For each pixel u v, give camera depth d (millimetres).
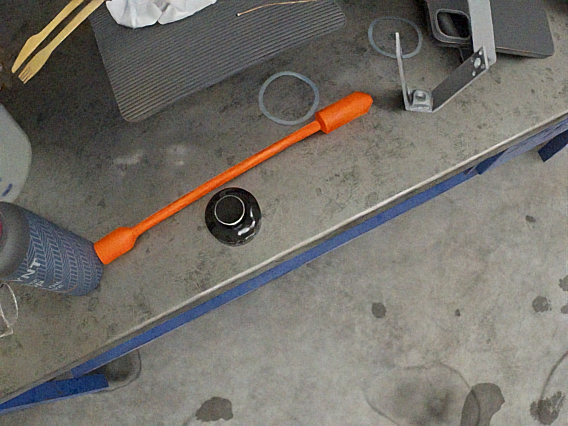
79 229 429
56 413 1241
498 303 1311
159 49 461
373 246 1342
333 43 467
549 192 1377
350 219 431
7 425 1226
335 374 1274
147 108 448
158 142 446
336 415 1252
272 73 460
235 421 1248
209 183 420
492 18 446
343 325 1300
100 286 418
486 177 1384
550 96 459
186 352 1284
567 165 1396
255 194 435
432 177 439
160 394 1260
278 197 435
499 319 1302
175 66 457
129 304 415
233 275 421
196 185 437
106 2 457
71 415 1241
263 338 1293
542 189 1379
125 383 1264
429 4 436
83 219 431
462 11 441
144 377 1269
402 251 1340
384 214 1154
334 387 1267
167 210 415
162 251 425
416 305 1311
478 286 1320
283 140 428
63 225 430
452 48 468
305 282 1323
